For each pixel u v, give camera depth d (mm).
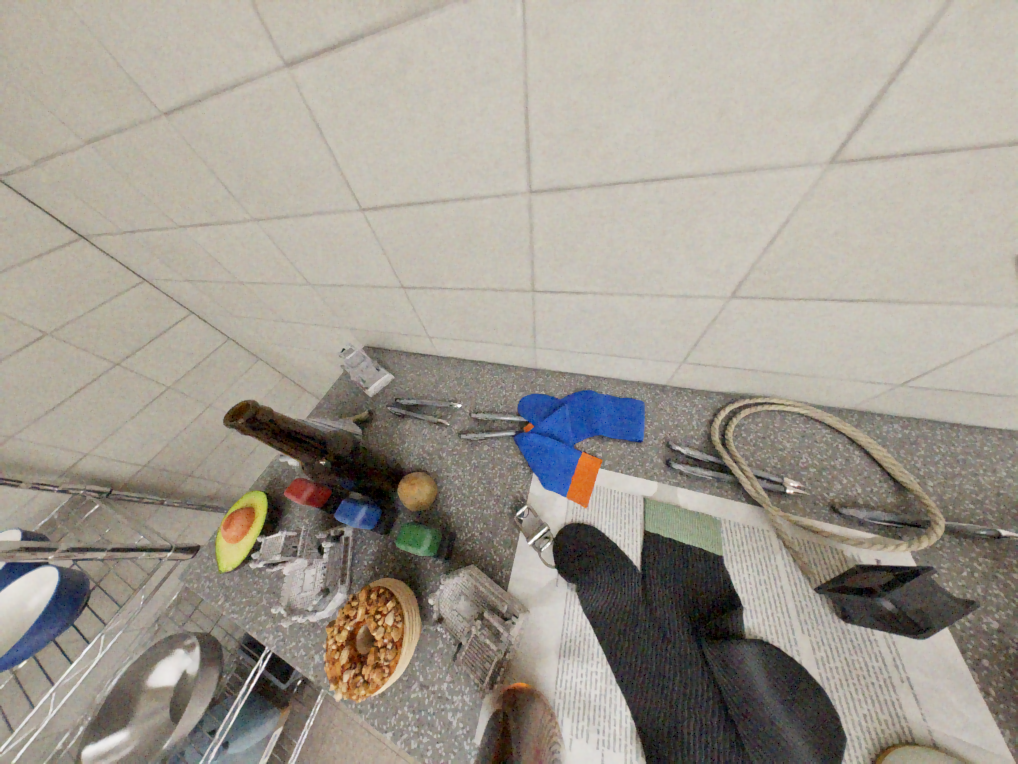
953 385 264
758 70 150
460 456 381
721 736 197
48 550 355
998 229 172
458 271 337
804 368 300
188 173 338
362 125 233
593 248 261
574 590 267
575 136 196
